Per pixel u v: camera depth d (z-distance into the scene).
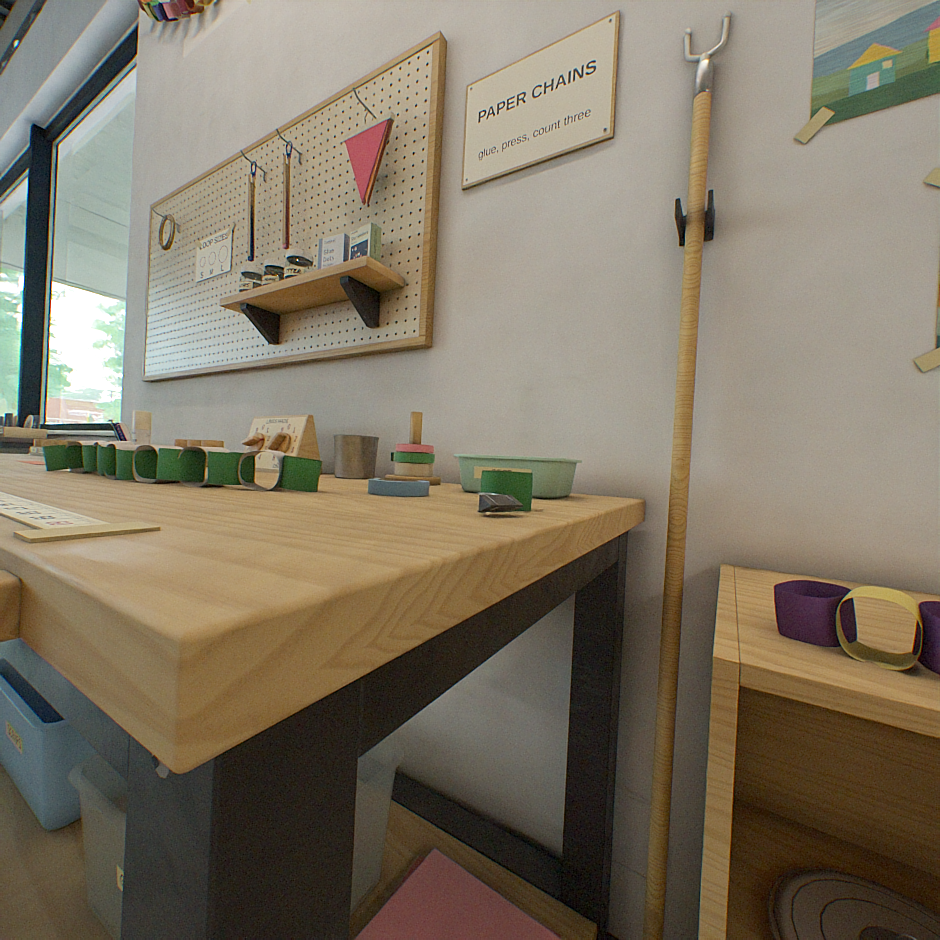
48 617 0.147
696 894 0.617
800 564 0.563
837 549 0.544
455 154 0.871
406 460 0.727
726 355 0.613
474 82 0.843
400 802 0.793
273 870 0.145
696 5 0.644
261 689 0.116
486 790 0.800
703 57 0.623
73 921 0.569
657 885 0.539
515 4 0.806
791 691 0.271
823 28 0.562
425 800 0.800
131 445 0.540
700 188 0.602
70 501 0.313
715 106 0.627
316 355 1.044
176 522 0.247
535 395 0.766
